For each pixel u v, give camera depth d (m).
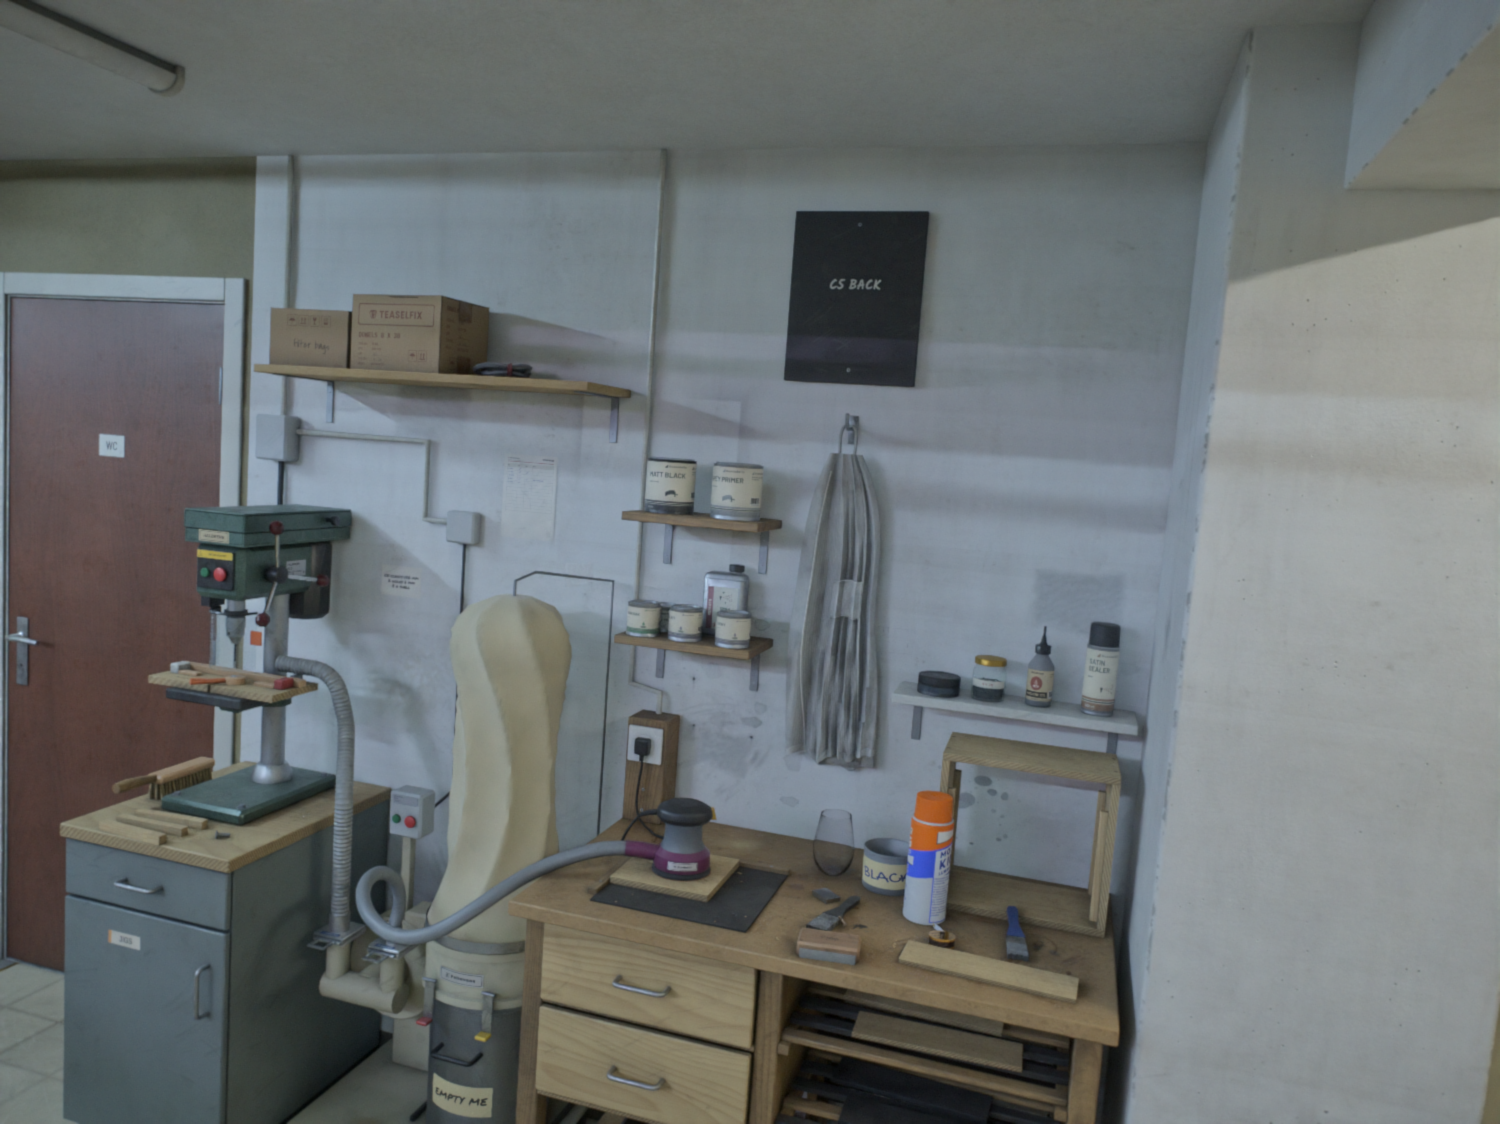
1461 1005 1.643
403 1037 2.809
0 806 3.326
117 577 3.142
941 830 2.101
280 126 2.583
